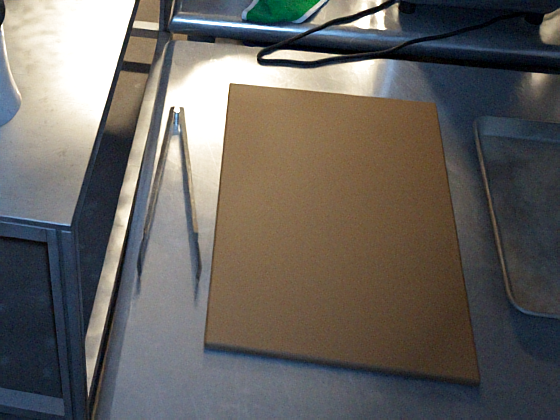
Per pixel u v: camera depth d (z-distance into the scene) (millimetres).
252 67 1341
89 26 1646
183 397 941
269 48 1365
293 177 1155
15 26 1651
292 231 1088
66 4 1699
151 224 1118
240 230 1091
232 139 1209
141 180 1185
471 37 1382
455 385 944
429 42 1387
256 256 1061
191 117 1262
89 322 1874
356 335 978
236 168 1169
